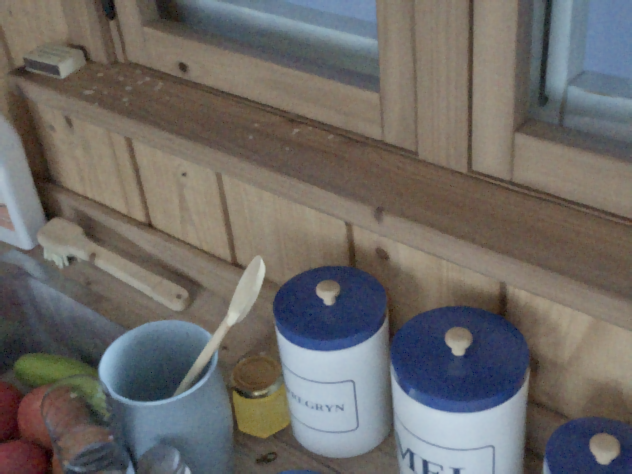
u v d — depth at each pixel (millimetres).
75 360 1189
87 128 1149
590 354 800
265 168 822
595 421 759
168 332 867
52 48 1034
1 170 1162
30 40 1129
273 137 863
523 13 685
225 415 848
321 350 821
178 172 1069
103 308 1122
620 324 648
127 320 1100
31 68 1029
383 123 820
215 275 1101
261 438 934
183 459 823
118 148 1127
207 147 862
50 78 1010
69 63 1012
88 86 986
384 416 899
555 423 850
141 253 1191
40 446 1087
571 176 719
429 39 737
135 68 1017
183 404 796
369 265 934
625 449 734
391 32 761
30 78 1015
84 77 1005
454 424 743
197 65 948
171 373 905
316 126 875
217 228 1077
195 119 906
